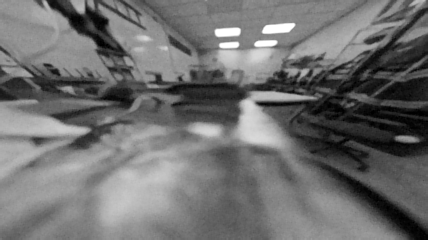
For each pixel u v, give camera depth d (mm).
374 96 1002
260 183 74
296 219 55
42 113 184
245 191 69
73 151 101
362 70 1073
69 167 83
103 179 74
